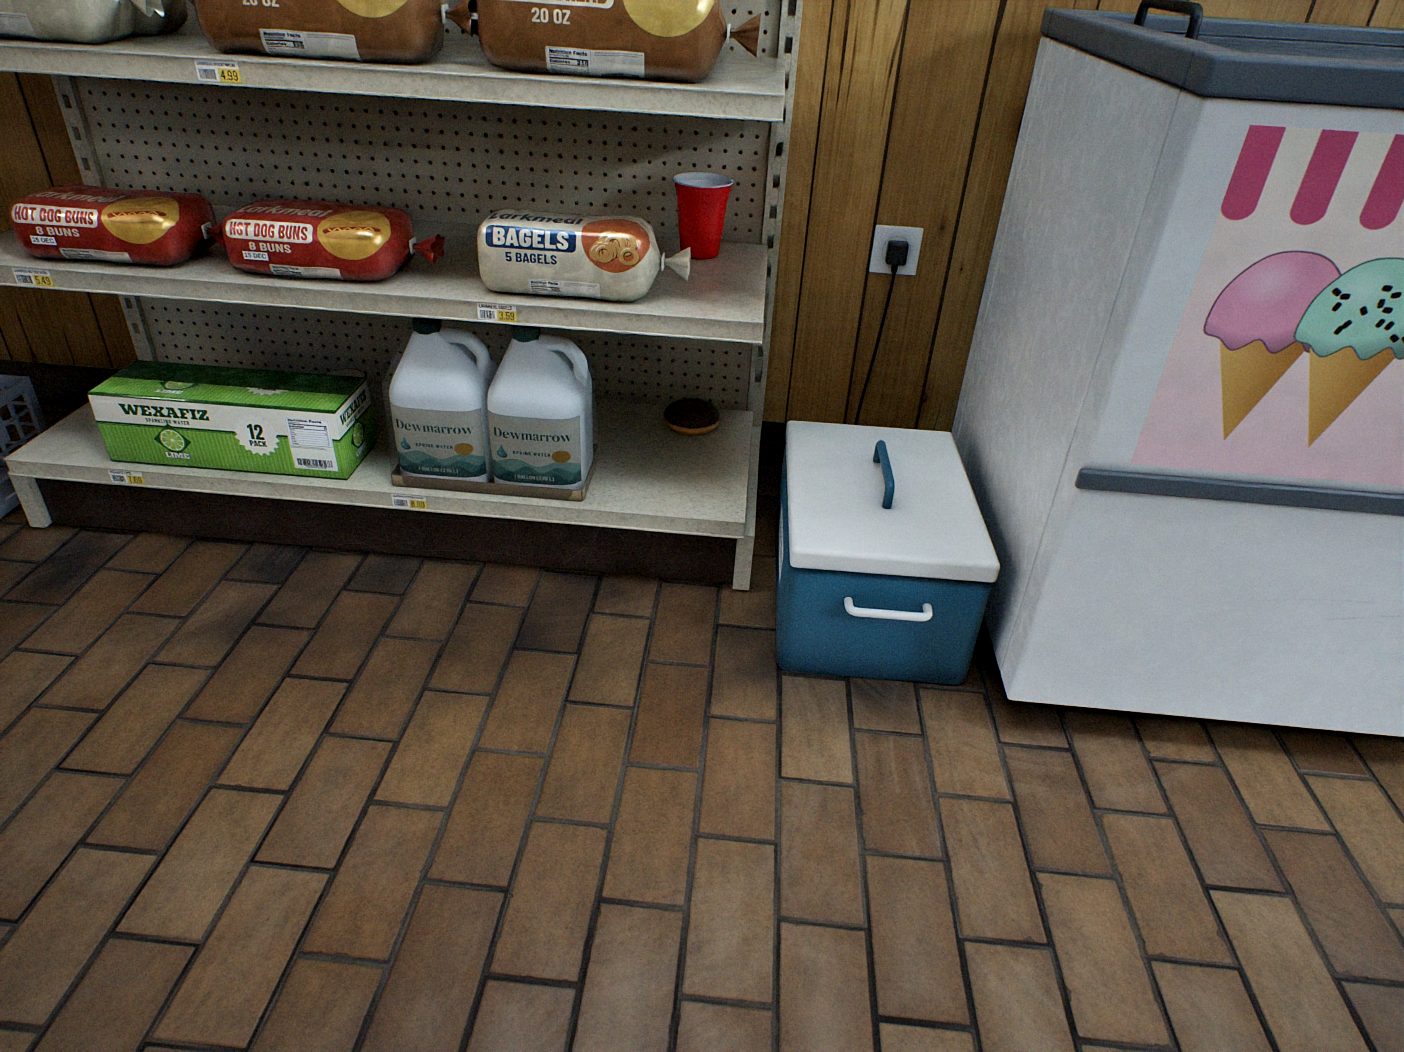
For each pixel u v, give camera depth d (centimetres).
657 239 158.0
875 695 133.0
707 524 143.8
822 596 127.9
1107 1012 94.8
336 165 158.8
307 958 95.7
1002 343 143.0
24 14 114.9
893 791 118.2
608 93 112.6
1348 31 129.5
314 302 131.1
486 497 145.2
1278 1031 94.0
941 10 142.7
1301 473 102.9
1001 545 134.2
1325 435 100.2
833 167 156.6
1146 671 120.3
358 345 177.2
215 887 102.1
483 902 102.1
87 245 131.1
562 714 126.9
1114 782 121.2
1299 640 115.5
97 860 104.2
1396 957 101.7
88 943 95.9
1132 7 140.3
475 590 149.3
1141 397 99.7
